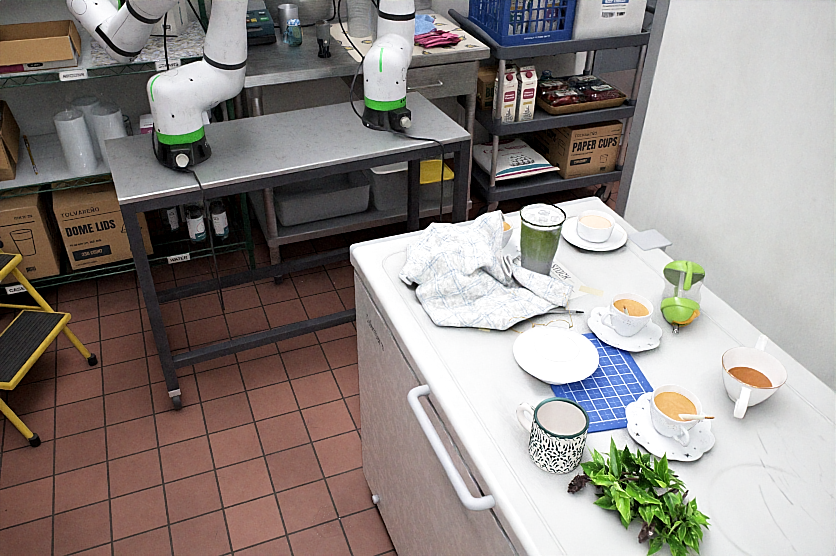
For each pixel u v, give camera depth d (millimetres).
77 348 2511
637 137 1772
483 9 2999
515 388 1264
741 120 1454
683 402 1161
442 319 1392
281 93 3113
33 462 2193
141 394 2437
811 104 1295
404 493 1650
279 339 2401
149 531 2001
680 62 1582
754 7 1367
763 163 1424
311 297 2896
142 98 2908
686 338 1382
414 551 1676
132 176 2016
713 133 1534
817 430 1192
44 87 2751
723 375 1227
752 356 1258
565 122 3147
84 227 2662
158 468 2181
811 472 1120
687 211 1660
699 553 1001
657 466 999
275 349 2634
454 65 2678
